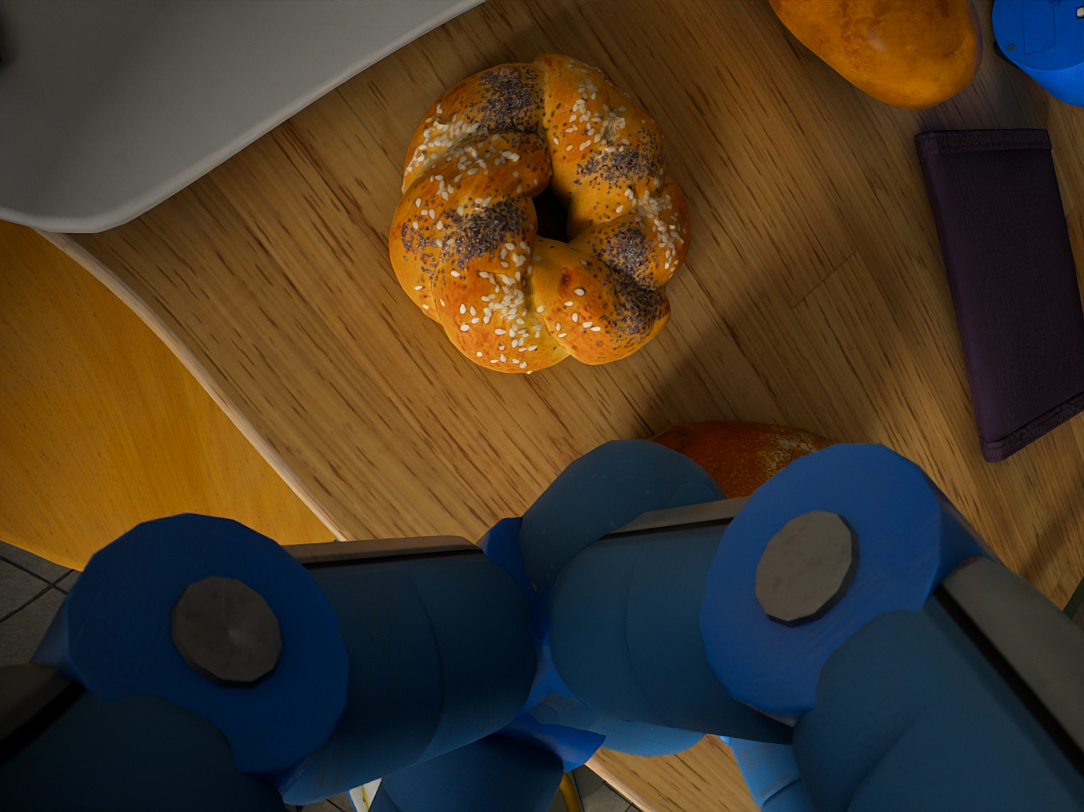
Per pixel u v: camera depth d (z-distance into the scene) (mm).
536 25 175
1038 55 267
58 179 111
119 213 116
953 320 302
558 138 167
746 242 234
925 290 288
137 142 116
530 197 172
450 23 160
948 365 304
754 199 233
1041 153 300
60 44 110
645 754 79
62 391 291
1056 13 255
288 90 129
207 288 141
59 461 294
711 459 197
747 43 218
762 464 199
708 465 195
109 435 306
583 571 58
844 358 269
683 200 195
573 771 949
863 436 281
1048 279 313
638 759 245
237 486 358
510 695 57
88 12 111
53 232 122
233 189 139
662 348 224
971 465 324
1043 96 320
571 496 62
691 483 64
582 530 61
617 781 242
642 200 184
